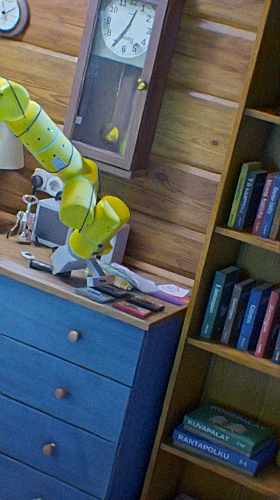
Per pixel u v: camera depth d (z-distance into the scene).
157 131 3.534
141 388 3.255
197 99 3.458
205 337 3.305
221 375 3.534
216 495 3.600
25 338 3.326
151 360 3.256
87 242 3.202
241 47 3.371
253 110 3.089
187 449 3.350
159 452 3.376
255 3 3.335
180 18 3.441
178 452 3.340
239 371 3.504
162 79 3.463
